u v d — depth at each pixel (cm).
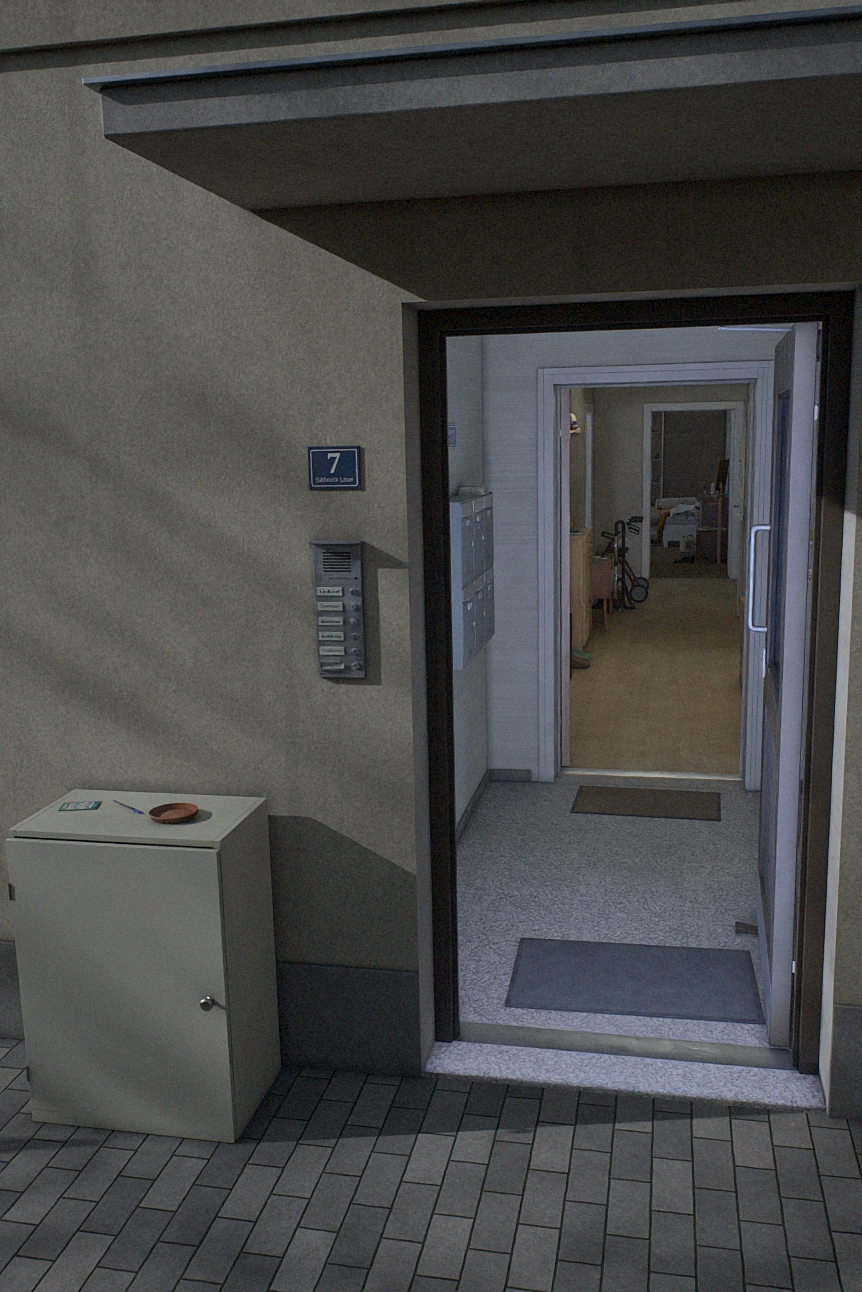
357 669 301.2
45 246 298.0
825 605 293.1
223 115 208.1
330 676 303.2
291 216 283.5
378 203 278.6
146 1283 244.9
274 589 303.0
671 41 190.7
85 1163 286.1
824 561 291.1
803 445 299.0
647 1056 328.8
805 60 187.2
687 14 256.9
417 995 315.7
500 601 576.5
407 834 308.5
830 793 301.9
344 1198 270.8
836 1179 273.6
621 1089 313.0
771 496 387.2
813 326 293.0
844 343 280.5
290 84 204.7
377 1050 321.5
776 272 263.3
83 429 305.5
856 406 271.6
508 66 196.6
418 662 308.3
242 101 207.0
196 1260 251.4
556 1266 247.2
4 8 285.8
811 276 261.9
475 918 425.2
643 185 265.6
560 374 548.3
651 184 265.2
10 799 331.9
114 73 285.8
